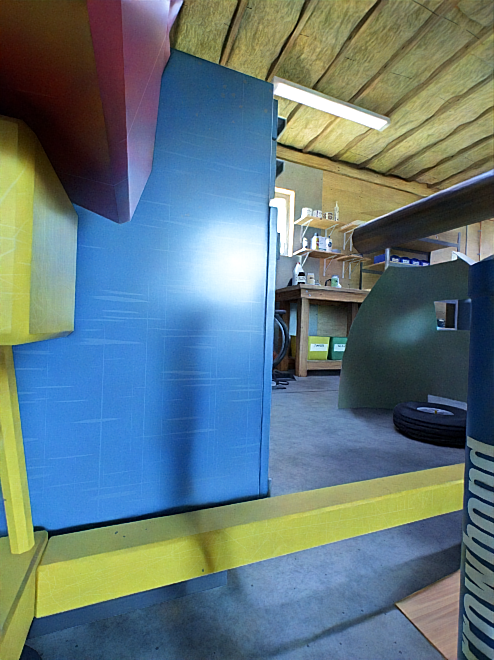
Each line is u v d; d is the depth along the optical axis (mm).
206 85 485
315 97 2558
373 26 2055
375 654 418
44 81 70
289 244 3575
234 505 479
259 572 552
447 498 576
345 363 1757
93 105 72
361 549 621
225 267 501
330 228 3629
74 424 427
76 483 429
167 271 468
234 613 471
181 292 476
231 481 511
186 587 497
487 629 163
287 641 431
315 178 3613
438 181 4052
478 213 185
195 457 489
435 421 1229
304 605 489
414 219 219
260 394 528
